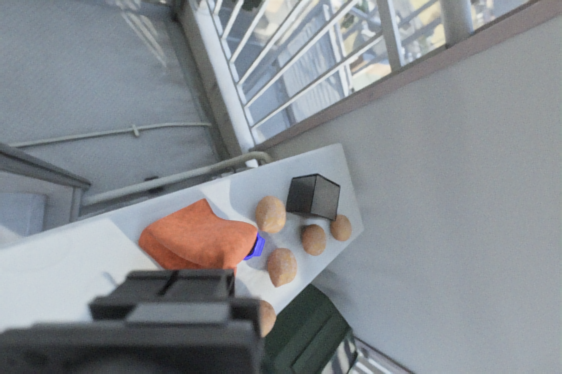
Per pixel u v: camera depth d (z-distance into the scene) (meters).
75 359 0.066
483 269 0.431
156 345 0.064
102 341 0.064
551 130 0.303
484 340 0.480
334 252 0.473
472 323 0.487
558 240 0.335
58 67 0.775
